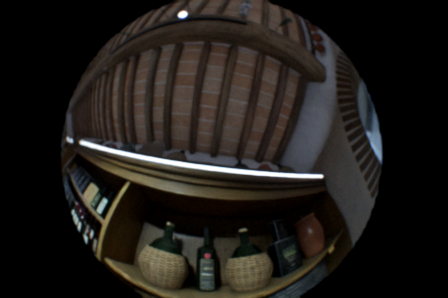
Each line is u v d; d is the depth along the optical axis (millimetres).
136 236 282
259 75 744
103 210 205
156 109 943
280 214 633
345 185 323
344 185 334
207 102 961
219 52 656
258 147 1259
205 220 548
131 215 300
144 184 342
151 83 726
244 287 112
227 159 1243
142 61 555
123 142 1035
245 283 127
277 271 174
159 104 919
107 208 242
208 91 899
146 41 270
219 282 201
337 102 376
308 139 869
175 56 595
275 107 929
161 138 1141
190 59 682
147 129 992
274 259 246
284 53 435
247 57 684
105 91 554
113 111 814
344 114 327
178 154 731
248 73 792
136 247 236
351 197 215
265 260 207
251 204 526
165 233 305
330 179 517
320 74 407
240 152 1203
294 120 989
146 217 439
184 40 464
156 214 486
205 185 423
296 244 266
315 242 222
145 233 347
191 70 757
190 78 807
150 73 649
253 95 860
